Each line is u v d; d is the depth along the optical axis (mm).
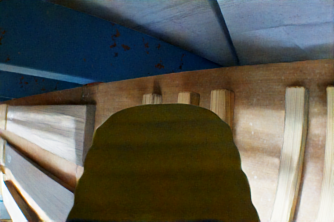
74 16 477
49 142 606
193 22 594
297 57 748
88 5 522
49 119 619
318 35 545
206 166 136
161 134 161
